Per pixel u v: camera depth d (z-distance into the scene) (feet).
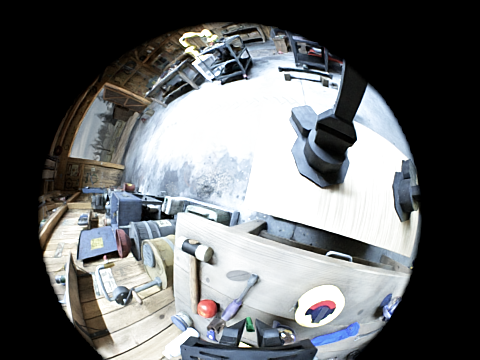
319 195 0.906
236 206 3.855
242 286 0.796
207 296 0.962
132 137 11.653
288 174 1.042
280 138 1.047
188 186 4.847
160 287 1.925
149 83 6.786
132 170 9.177
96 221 3.742
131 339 0.615
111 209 3.548
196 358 0.181
